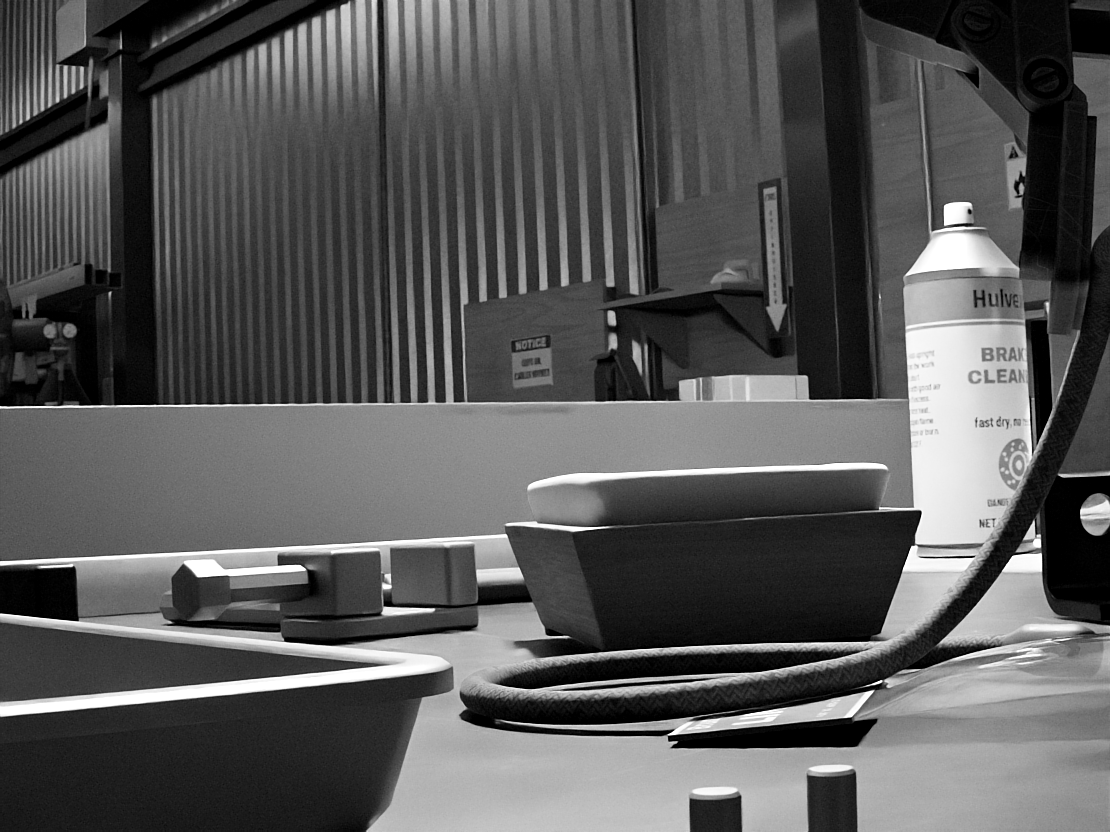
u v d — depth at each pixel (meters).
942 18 0.380
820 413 1.261
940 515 0.970
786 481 0.485
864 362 5.264
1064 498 0.558
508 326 6.702
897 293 5.142
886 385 5.181
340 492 1.031
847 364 5.221
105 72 9.602
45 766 0.210
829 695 0.358
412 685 0.238
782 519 0.478
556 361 6.465
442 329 7.188
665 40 6.067
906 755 0.302
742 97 5.762
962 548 0.963
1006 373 0.966
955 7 0.382
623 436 1.156
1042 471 0.386
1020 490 0.387
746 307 5.476
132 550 0.953
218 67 8.823
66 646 0.342
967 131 4.916
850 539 0.483
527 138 6.714
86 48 9.596
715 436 1.202
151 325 9.426
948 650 0.409
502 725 0.369
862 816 0.249
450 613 0.627
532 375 6.580
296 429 1.017
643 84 6.073
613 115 6.299
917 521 0.485
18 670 0.359
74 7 9.691
